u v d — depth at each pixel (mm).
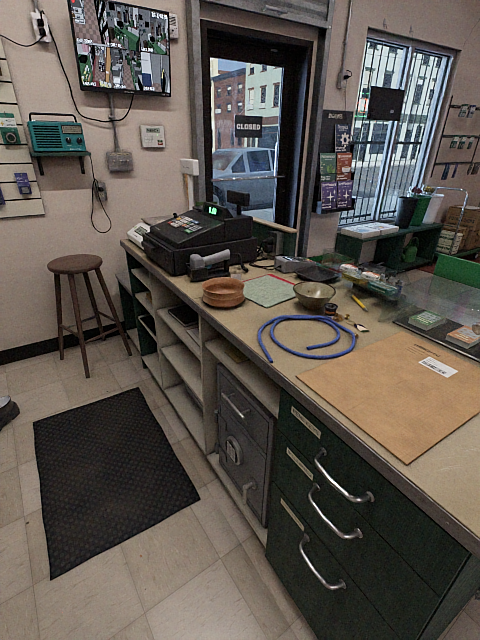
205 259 1356
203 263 1339
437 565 565
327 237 3626
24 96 1887
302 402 777
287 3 2359
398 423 677
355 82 3011
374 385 782
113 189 2321
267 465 1131
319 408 728
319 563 898
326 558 861
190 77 2267
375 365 853
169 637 1089
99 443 1773
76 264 2099
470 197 4845
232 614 1143
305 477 853
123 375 2301
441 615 728
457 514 516
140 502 1486
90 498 1501
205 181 2644
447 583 556
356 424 675
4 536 1362
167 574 1247
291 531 992
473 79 3838
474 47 3634
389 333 1005
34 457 1701
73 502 1484
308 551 933
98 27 1841
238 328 1024
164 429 1873
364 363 860
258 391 1040
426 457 609
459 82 3734
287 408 846
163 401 2074
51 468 1636
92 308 2582
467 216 4343
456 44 3476
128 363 2425
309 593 990
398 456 606
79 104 2032
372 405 723
